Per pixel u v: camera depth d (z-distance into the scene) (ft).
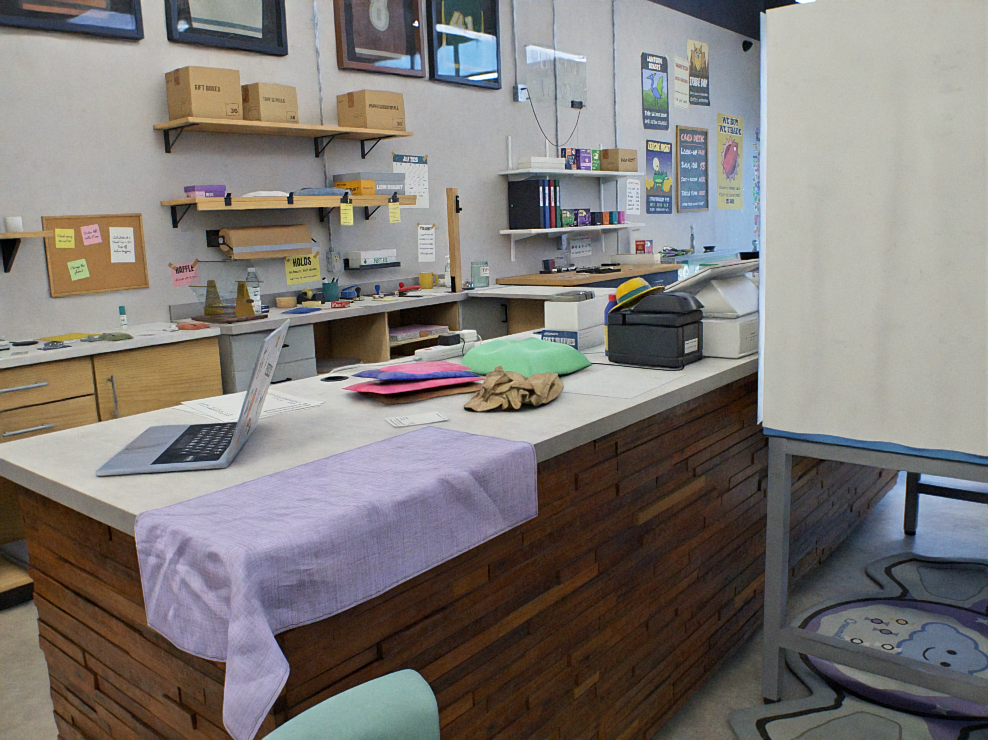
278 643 3.489
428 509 4.018
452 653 4.390
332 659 3.741
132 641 4.357
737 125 26.665
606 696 5.694
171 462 4.451
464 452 4.553
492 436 4.857
